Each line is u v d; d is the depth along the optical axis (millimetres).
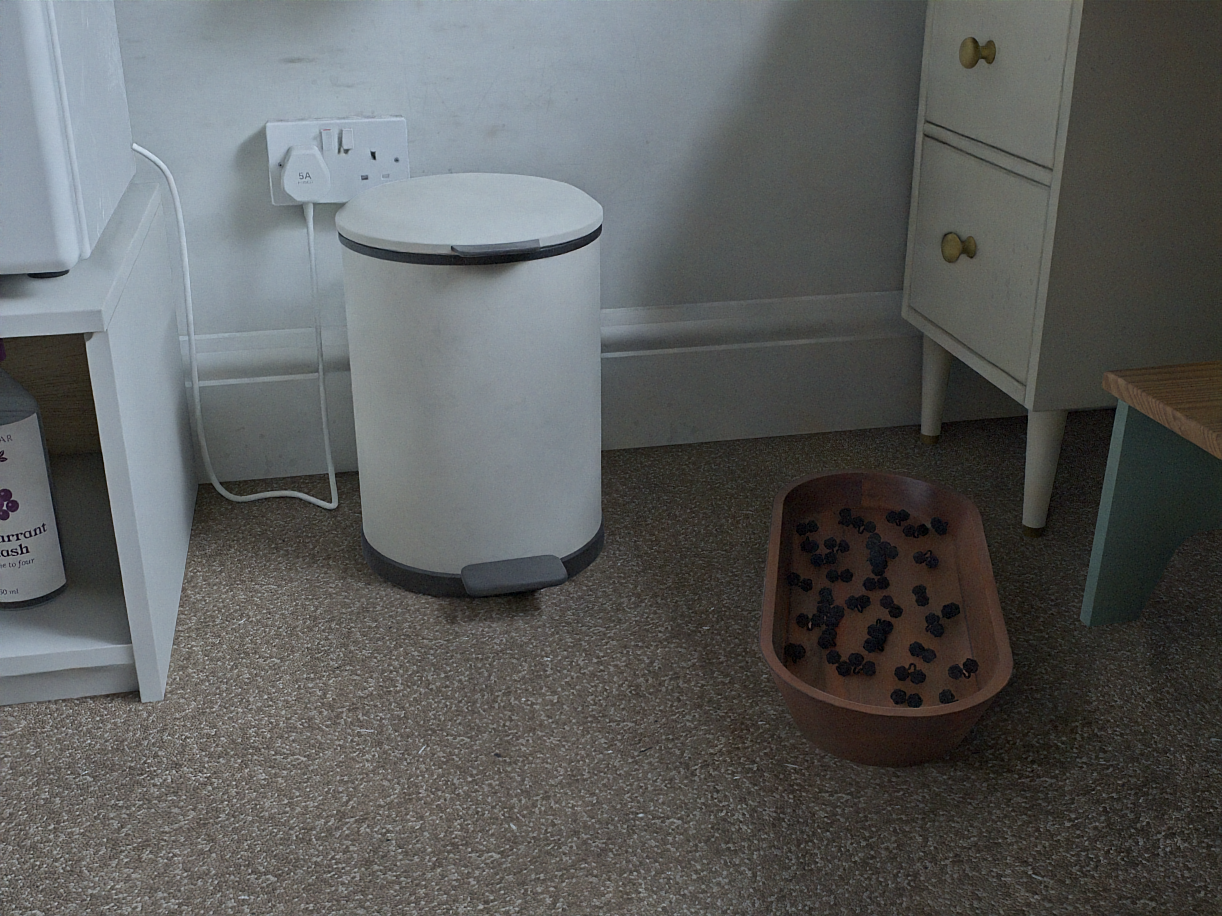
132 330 1155
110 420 1058
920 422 1727
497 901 929
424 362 1231
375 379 1268
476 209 1215
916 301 1594
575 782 1050
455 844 984
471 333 1215
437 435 1256
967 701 1029
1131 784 1045
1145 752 1083
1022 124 1321
